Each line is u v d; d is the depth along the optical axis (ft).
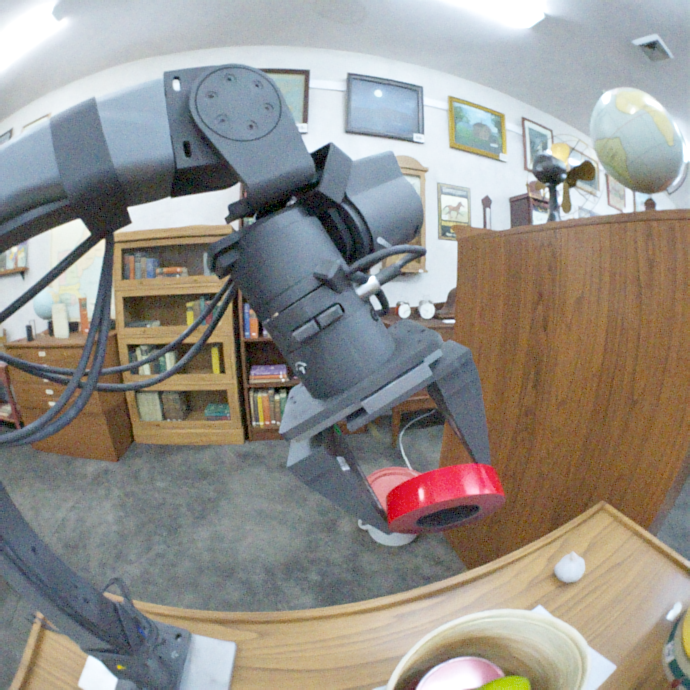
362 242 0.568
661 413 1.183
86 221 0.338
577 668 0.203
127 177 0.319
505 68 6.233
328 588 3.015
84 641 0.216
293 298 0.483
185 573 2.932
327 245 0.519
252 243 0.475
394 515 0.500
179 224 6.510
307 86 6.313
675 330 1.118
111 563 2.650
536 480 2.298
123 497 4.160
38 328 5.908
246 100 0.368
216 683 0.467
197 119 0.335
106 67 4.866
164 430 6.195
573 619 0.616
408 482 0.513
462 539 3.385
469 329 3.526
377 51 6.437
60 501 3.430
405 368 0.495
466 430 0.544
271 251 0.468
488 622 0.529
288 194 0.546
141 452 5.735
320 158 0.552
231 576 3.054
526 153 7.962
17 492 2.995
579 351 1.953
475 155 7.784
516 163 8.118
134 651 0.296
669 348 1.164
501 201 8.197
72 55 3.453
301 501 4.807
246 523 4.146
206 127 0.345
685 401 0.999
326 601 2.803
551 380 2.246
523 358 2.609
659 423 1.186
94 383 0.386
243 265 0.483
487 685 0.329
